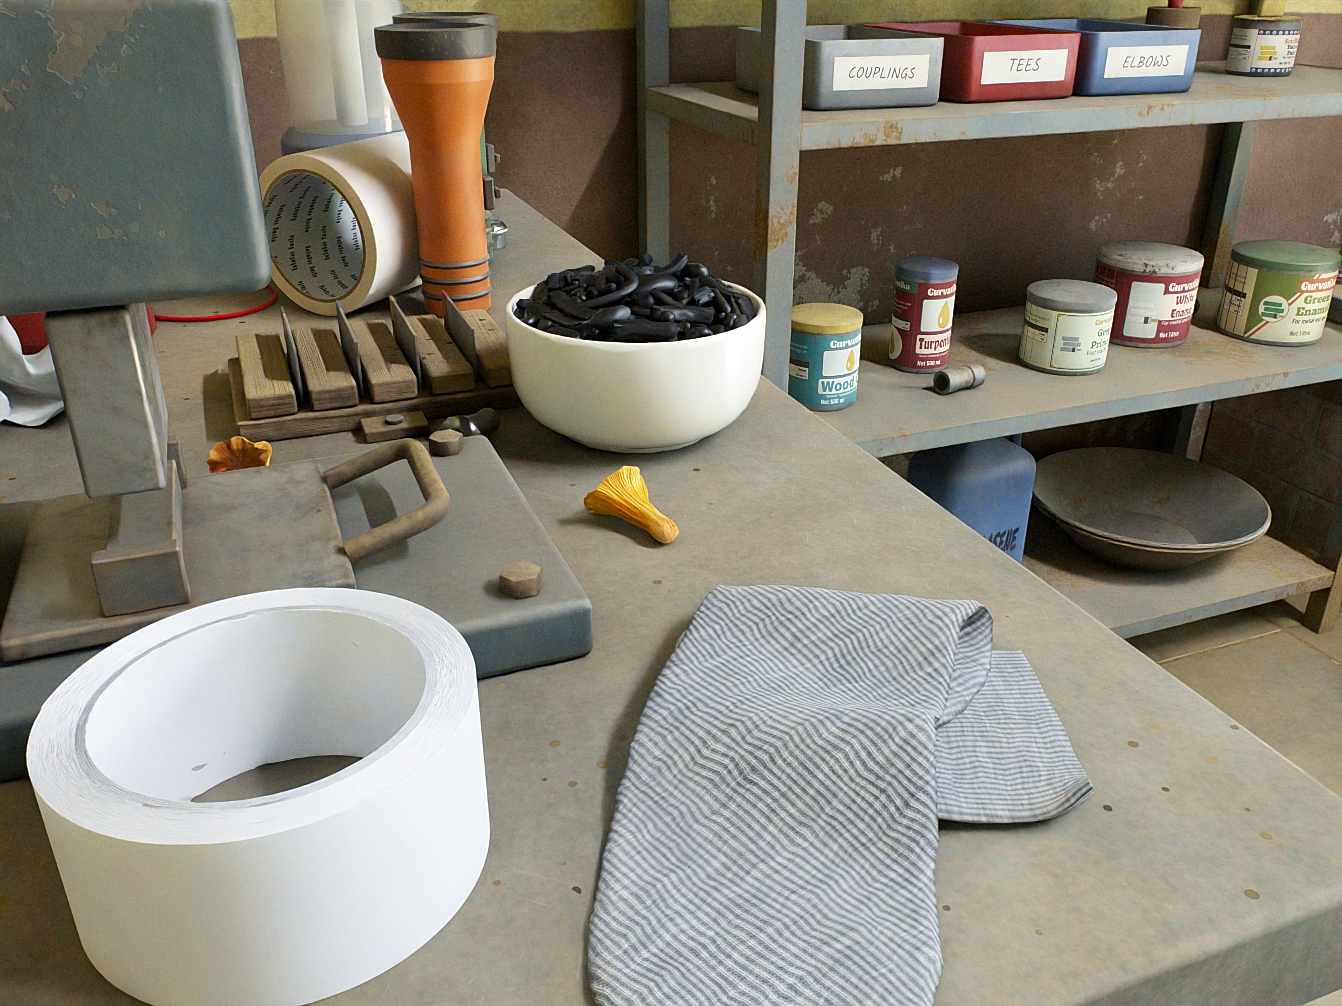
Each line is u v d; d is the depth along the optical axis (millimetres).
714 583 413
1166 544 1753
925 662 342
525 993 251
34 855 289
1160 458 2066
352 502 423
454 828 264
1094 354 1601
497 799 309
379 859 244
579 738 332
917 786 288
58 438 535
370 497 427
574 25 1478
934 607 357
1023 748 322
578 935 266
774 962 255
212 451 476
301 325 694
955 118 1266
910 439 1428
